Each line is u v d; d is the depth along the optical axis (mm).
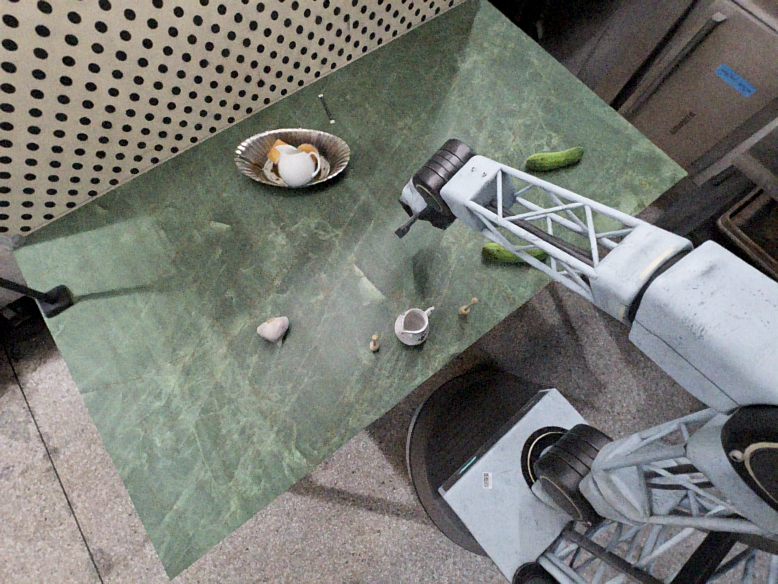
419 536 1403
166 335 841
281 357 830
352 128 1035
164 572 1351
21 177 802
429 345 845
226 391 805
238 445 771
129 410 789
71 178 870
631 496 493
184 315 856
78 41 680
